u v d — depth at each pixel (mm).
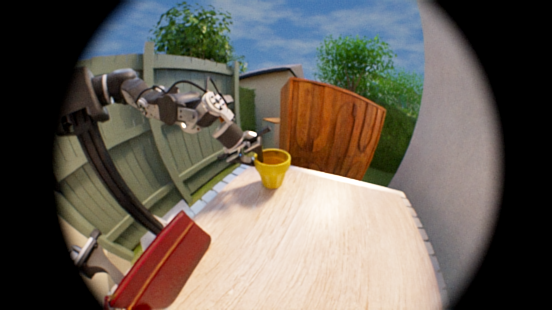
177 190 838
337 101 487
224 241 154
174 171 738
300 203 258
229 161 247
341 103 494
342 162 737
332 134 603
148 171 479
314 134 595
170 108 102
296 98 474
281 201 264
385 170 1635
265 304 60
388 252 91
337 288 72
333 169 763
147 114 101
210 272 91
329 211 229
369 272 76
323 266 116
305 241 167
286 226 200
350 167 780
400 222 138
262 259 134
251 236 175
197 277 73
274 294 77
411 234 90
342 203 247
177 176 779
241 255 136
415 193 209
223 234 168
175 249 64
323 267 114
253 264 123
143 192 417
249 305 56
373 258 97
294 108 504
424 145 174
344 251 133
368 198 249
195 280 67
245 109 1768
